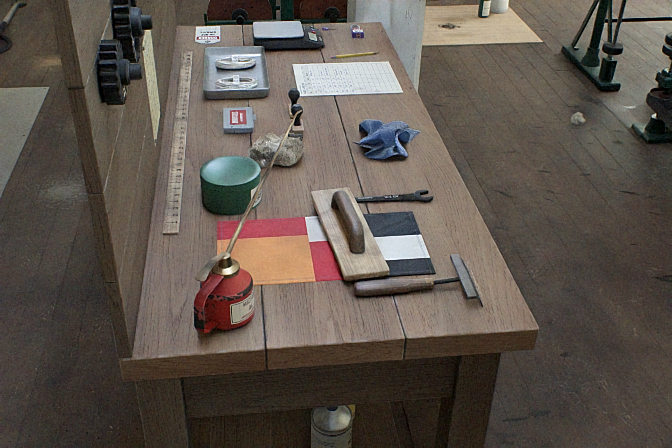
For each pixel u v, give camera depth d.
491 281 1.361
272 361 1.223
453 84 4.315
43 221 3.079
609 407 2.320
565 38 4.964
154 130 1.627
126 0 1.157
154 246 1.426
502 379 2.405
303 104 1.956
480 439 1.458
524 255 2.960
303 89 2.029
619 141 3.776
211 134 1.806
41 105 3.957
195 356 1.194
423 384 1.376
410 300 1.312
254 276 1.355
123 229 1.157
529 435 2.222
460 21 5.182
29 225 3.053
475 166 3.536
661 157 3.647
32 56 4.503
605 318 2.661
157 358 1.187
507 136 3.795
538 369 2.446
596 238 3.068
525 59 4.649
